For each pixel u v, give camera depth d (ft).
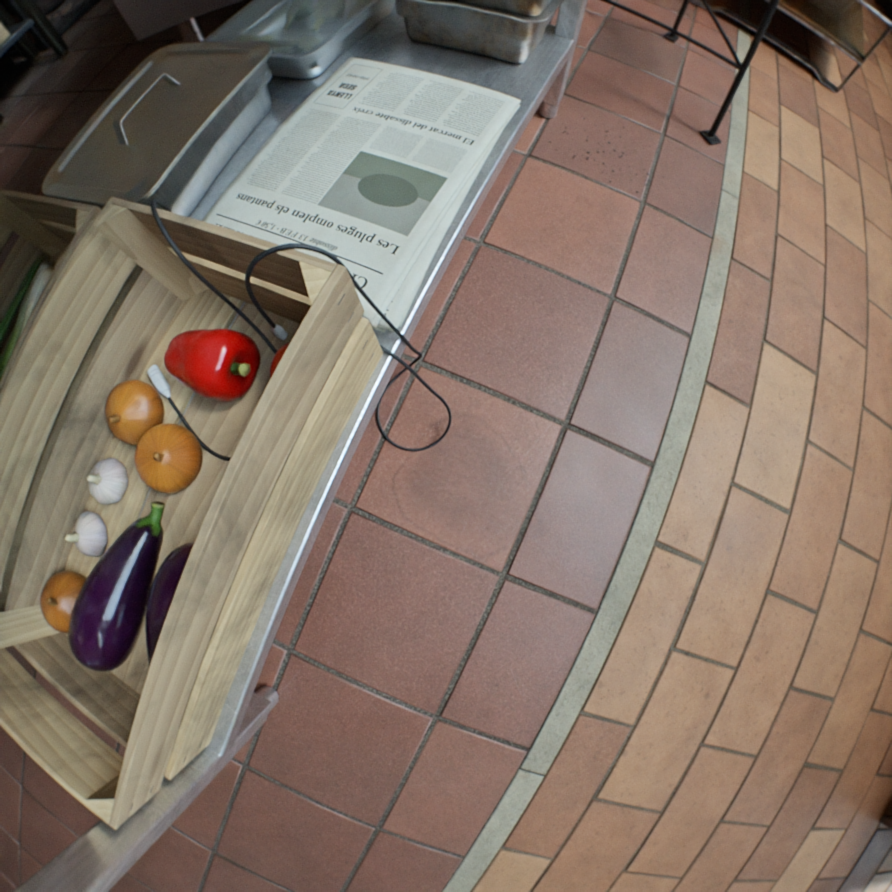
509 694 1.875
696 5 2.793
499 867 1.709
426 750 1.829
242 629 1.185
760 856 1.662
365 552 1.975
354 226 1.396
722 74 2.560
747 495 2.019
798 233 2.293
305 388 0.974
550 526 1.996
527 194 2.277
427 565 1.968
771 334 2.164
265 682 1.871
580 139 2.360
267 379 1.392
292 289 1.094
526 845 1.733
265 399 0.836
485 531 1.993
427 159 1.446
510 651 1.908
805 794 1.726
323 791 1.781
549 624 1.927
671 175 2.330
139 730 0.722
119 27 2.789
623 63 2.534
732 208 2.300
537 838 1.741
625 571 1.964
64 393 1.064
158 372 1.358
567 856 1.716
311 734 1.833
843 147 2.492
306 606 1.942
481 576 1.962
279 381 0.842
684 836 1.717
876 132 2.578
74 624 1.023
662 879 1.667
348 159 1.448
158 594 1.062
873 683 1.831
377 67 1.547
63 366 1.022
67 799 1.680
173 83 1.293
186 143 1.216
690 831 1.722
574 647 1.910
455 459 2.042
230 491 0.822
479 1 1.340
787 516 2.003
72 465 1.196
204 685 1.025
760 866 1.646
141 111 1.283
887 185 2.446
